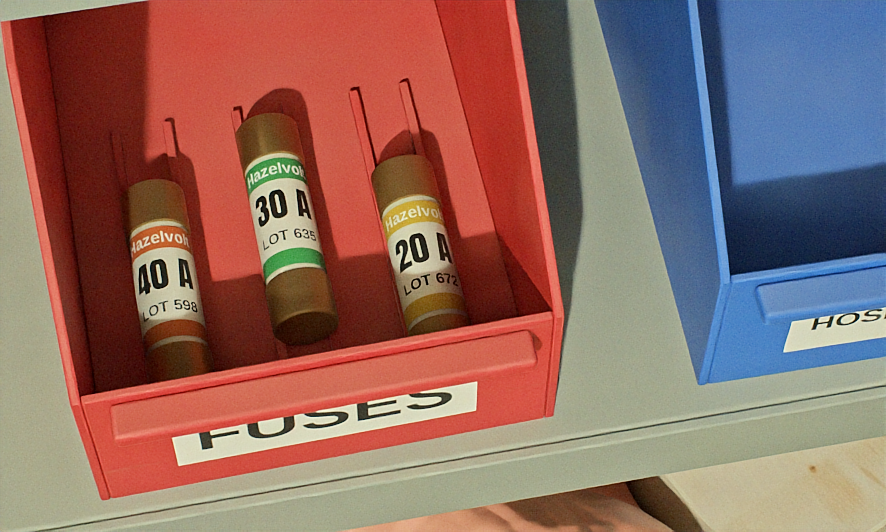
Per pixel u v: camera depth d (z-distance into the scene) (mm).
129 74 696
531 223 592
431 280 630
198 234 663
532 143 575
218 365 638
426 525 771
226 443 602
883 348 640
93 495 619
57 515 615
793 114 689
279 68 698
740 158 680
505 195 632
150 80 695
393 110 689
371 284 653
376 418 609
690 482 831
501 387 609
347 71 697
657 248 666
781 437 649
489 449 628
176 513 616
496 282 654
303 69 698
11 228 668
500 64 596
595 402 636
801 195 672
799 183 675
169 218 642
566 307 654
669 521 863
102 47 702
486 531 762
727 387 640
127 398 568
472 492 640
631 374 642
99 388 633
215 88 693
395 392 572
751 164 679
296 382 571
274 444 609
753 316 607
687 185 612
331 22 708
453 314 624
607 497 808
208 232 663
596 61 705
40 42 671
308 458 622
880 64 700
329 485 621
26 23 620
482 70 633
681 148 613
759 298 588
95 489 620
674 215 637
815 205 670
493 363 575
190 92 692
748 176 676
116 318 646
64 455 626
